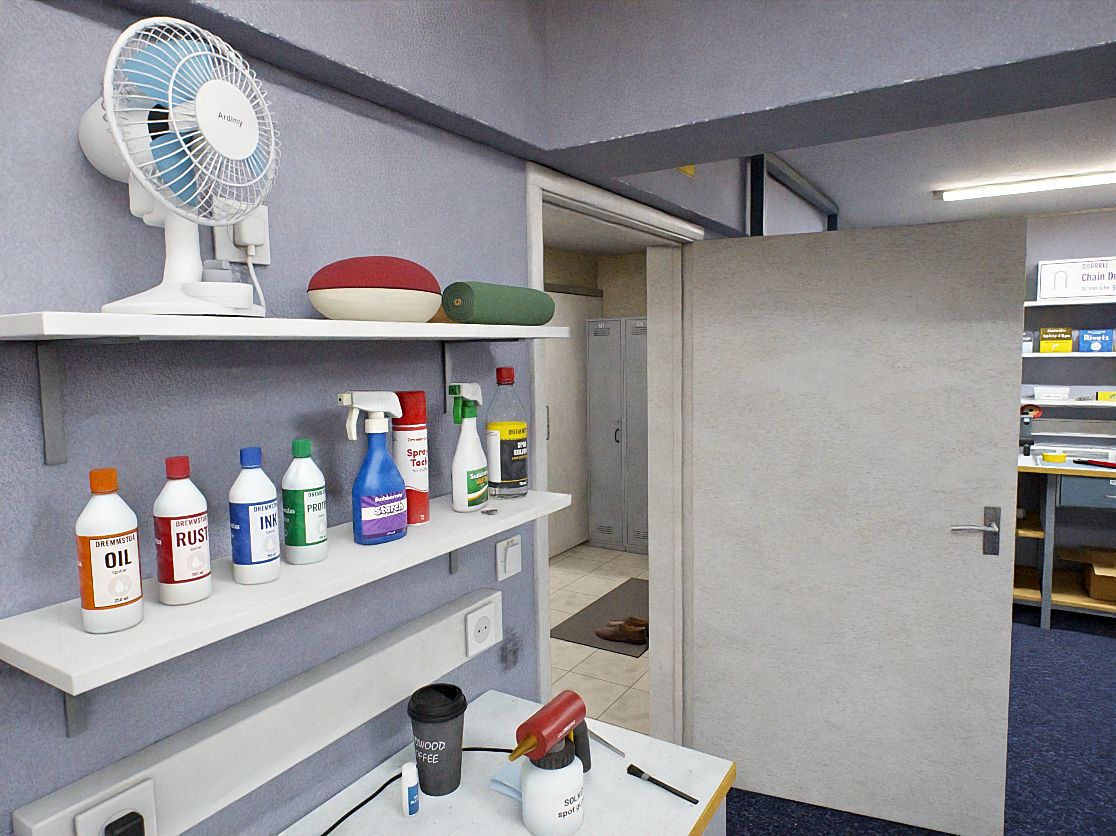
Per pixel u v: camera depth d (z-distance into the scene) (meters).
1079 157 2.939
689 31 1.328
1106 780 2.543
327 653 1.148
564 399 5.418
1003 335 2.097
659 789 1.157
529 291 1.265
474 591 1.458
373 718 1.239
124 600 0.724
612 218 1.980
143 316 0.671
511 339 1.273
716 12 1.298
